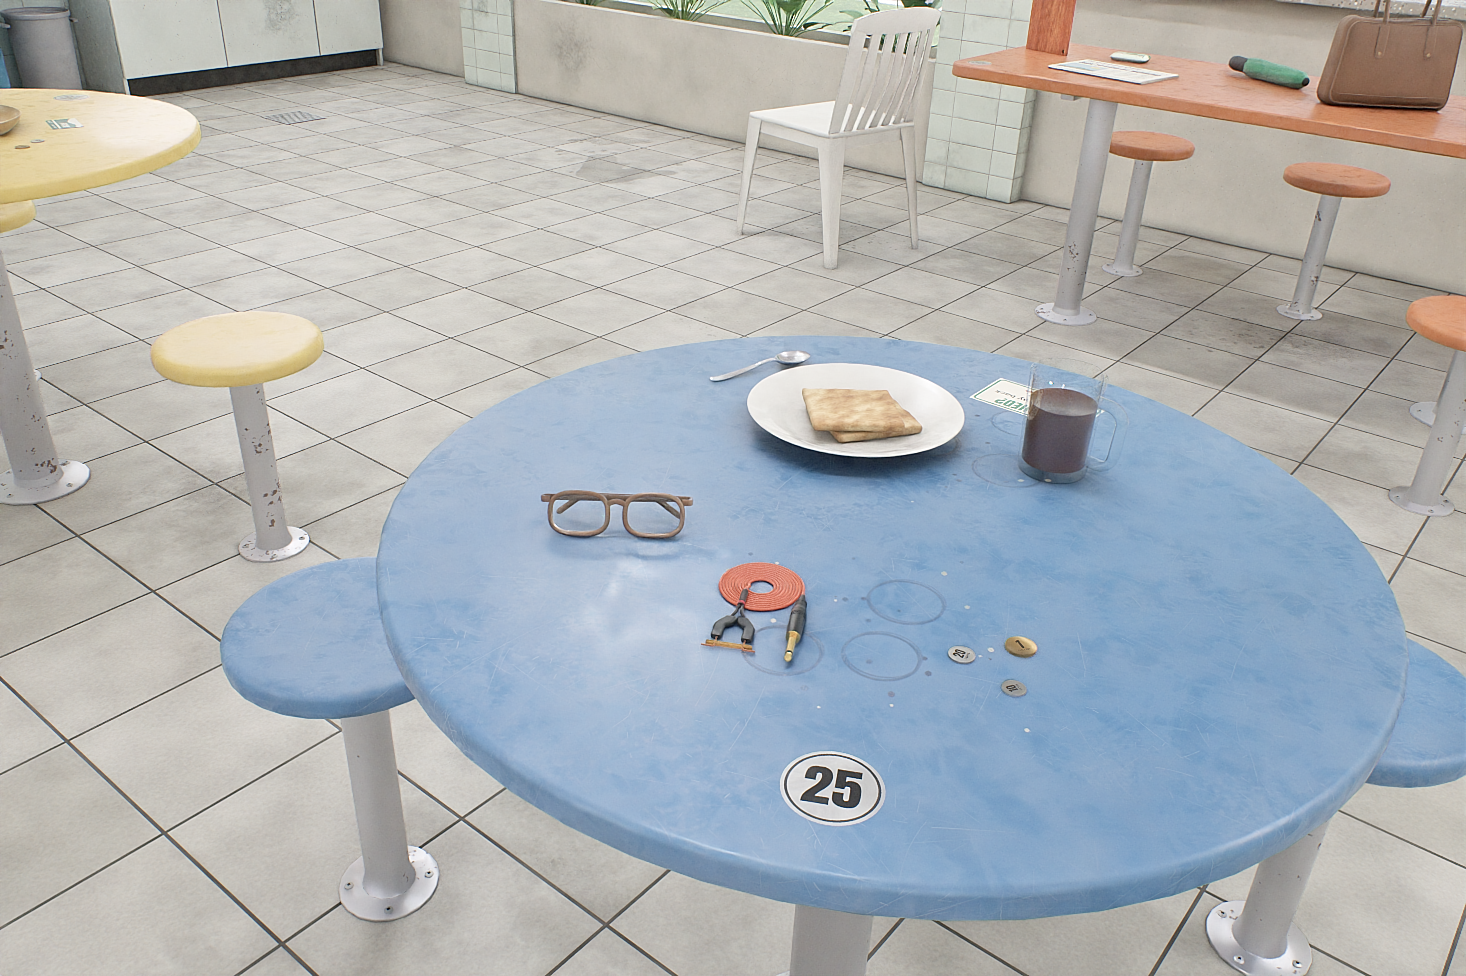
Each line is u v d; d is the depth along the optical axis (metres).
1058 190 4.813
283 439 2.819
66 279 3.719
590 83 6.126
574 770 0.792
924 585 1.002
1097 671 0.906
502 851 1.714
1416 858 1.763
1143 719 0.858
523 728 0.827
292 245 4.087
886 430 1.215
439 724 0.857
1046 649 0.928
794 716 0.848
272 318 2.291
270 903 1.618
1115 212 4.696
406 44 7.064
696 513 1.094
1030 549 1.059
